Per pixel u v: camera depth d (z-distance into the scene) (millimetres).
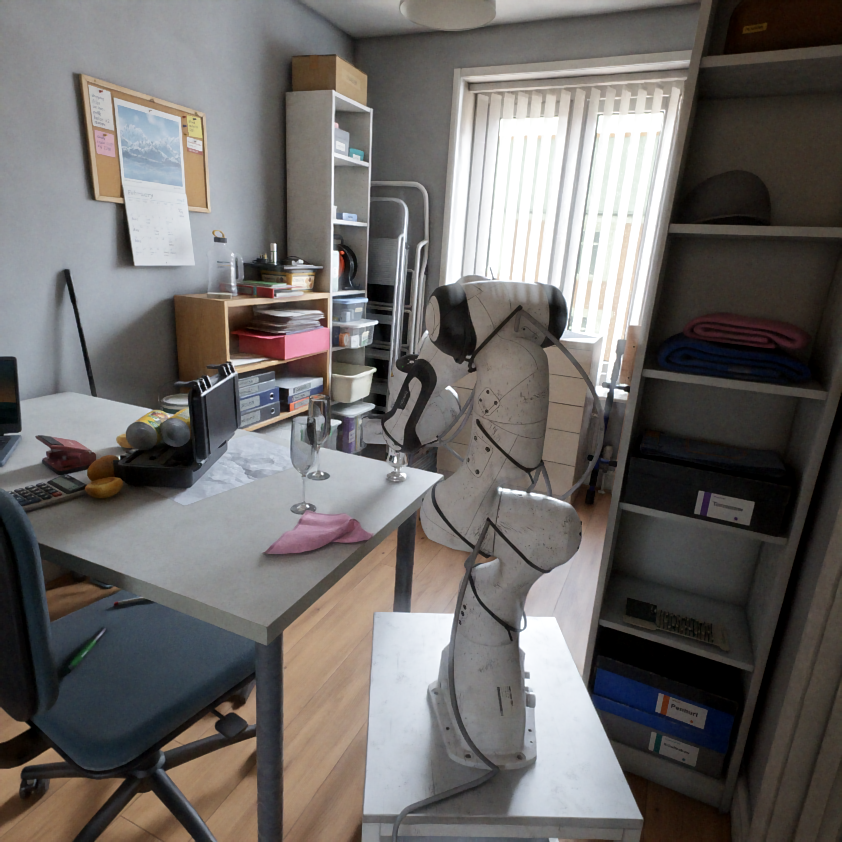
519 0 2788
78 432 1734
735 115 1352
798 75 1169
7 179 1883
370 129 3201
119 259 2280
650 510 1385
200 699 1165
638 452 1406
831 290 1330
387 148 3513
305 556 1130
